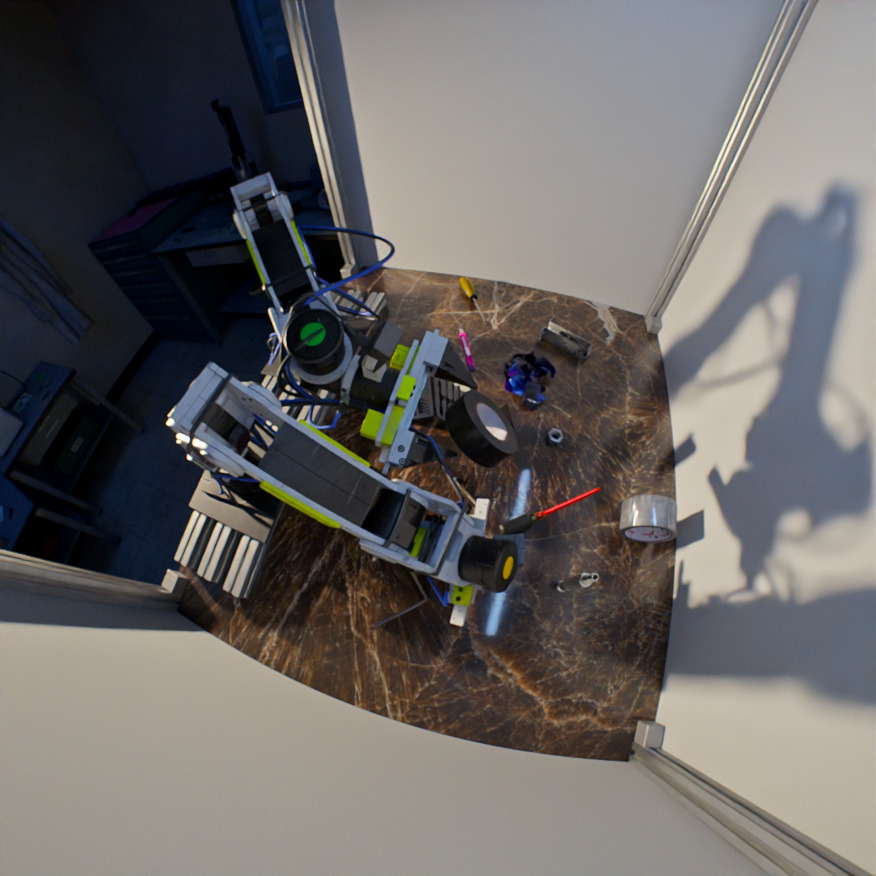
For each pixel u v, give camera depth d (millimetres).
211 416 296
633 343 833
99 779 109
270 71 1107
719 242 524
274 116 1265
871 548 176
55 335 1376
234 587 527
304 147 1432
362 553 599
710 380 554
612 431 702
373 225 895
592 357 809
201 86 1084
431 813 215
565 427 712
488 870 147
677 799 245
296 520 633
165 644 366
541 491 644
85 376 1661
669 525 484
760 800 172
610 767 356
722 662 328
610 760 382
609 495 630
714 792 210
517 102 510
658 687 437
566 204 692
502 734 427
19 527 848
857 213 201
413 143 648
